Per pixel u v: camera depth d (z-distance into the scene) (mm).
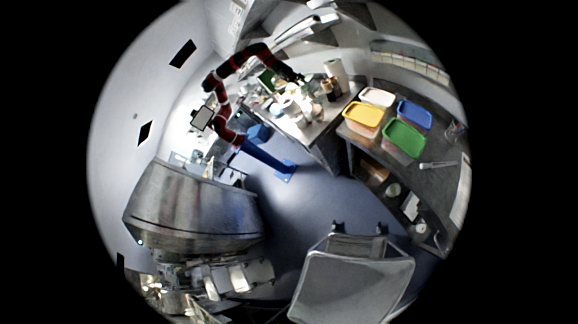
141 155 1170
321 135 568
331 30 249
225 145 2843
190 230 618
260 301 844
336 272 236
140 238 267
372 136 360
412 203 427
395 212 526
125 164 595
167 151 2415
